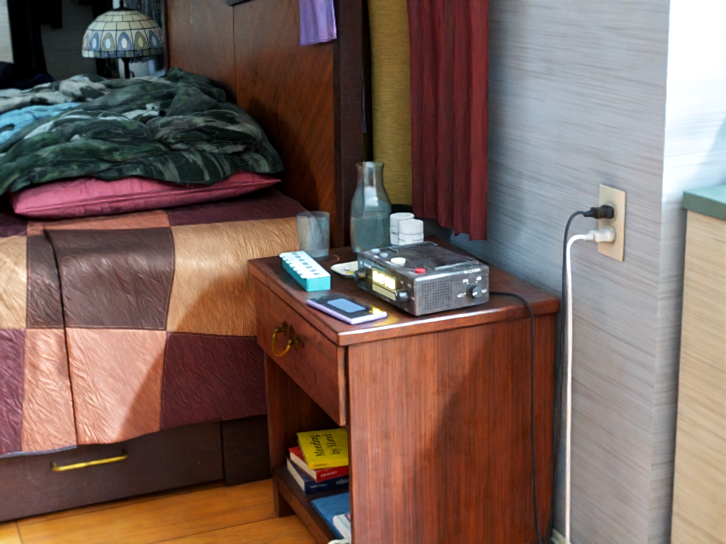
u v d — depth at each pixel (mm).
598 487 2076
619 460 2001
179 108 2687
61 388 2402
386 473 2039
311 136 2639
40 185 2565
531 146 2144
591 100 1942
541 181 2126
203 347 2531
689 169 1800
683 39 1739
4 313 2334
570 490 2170
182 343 2512
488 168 2311
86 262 2387
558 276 2112
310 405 2492
